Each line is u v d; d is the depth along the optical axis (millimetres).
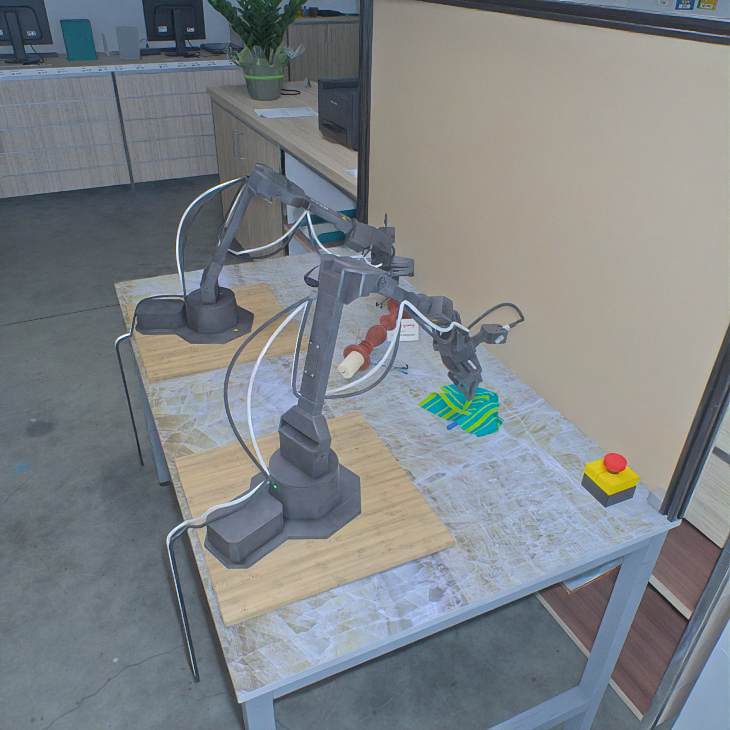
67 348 3123
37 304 3497
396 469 1246
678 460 1112
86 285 3702
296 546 1081
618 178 1140
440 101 1607
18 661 1759
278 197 1492
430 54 1603
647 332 1154
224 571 1036
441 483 1235
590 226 1227
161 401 1441
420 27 1619
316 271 2035
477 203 1553
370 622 977
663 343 1126
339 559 1060
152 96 4724
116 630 1844
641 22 1003
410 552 1075
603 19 1066
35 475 2375
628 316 1187
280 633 959
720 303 1006
